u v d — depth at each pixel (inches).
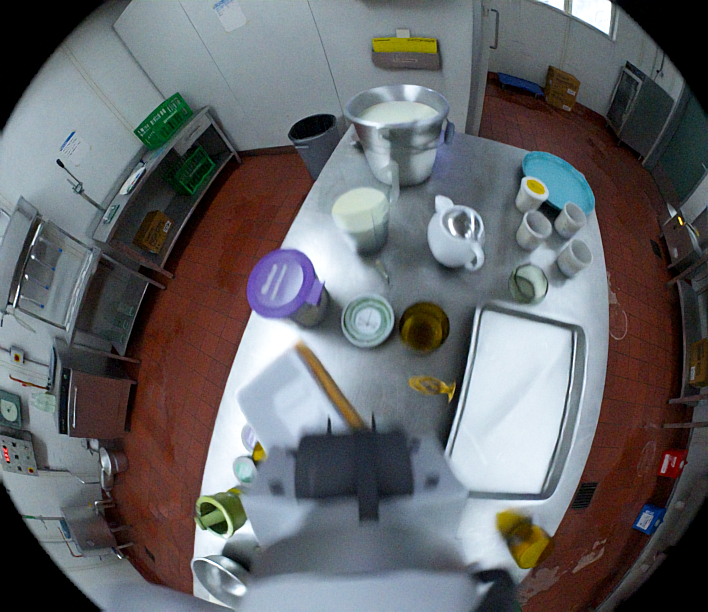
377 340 16.59
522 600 18.61
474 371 15.37
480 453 13.46
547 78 60.35
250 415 7.78
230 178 81.96
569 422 12.04
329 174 23.71
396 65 36.83
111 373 50.78
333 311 18.72
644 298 38.34
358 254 19.87
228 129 69.59
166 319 65.89
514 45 54.93
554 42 38.62
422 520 2.50
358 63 39.69
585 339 13.04
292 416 8.33
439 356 16.24
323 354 17.81
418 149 15.23
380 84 44.69
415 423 15.12
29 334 24.41
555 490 10.09
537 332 15.15
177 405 55.50
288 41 34.41
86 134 28.22
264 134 70.85
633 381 33.69
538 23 33.22
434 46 29.41
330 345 17.93
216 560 10.70
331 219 21.58
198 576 9.47
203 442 50.76
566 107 65.09
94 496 38.76
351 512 2.43
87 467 41.48
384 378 16.49
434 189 20.70
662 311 34.70
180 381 57.66
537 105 70.30
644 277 39.78
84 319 49.92
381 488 2.88
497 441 13.47
